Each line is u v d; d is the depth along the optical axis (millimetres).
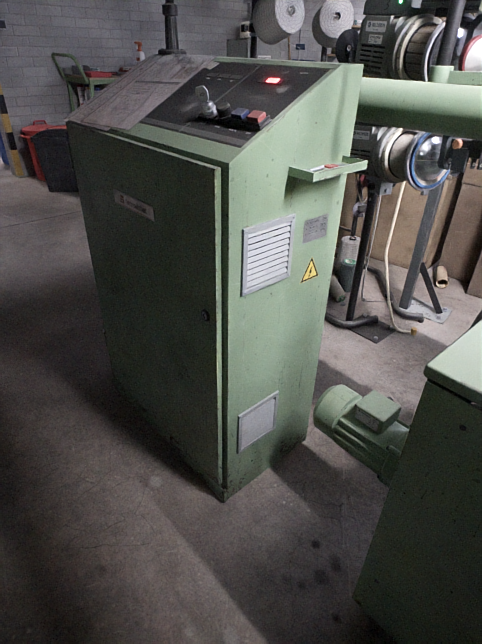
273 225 842
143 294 1112
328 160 880
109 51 4079
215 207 753
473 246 2299
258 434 1173
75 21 3791
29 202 3425
